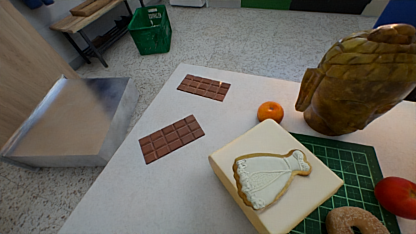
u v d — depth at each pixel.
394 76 0.230
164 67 1.765
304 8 2.189
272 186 0.223
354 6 2.006
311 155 0.250
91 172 1.144
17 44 1.258
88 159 1.048
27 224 0.986
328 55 0.292
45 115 1.176
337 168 0.334
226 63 1.722
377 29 0.245
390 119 0.392
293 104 0.440
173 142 0.395
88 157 1.020
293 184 0.229
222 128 0.414
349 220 0.265
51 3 1.411
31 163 1.105
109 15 2.070
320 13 2.172
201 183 0.341
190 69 0.559
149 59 1.872
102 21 2.006
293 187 0.227
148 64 1.819
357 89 0.259
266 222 0.207
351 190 0.309
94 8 1.616
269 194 0.218
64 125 1.121
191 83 0.510
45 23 1.523
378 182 0.288
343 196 0.305
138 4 2.441
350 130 0.318
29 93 1.384
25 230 0.968
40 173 1.169
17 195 1.091
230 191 0.296
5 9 1.166
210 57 1.804
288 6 2.231
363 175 0.323
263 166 0.239
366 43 0.248
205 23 2.262
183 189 0.337
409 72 0.228
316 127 0.383
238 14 2.339
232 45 1.904
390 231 0.271
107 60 1.927
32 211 1.026
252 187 0.224
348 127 0.312
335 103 0.294
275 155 0.248
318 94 0.319
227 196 0.323
